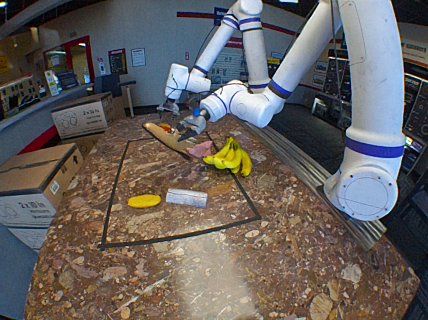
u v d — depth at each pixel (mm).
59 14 2051
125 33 3195
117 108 2203
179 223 477
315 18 303
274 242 425
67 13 2211
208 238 438
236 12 649
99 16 2653
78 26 2609
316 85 4977
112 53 3437
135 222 462
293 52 413
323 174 661
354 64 222
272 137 954
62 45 2762
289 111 5024
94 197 528
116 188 584
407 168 2075
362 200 269
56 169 565
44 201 470
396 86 165
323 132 3602
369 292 235
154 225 462
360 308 208
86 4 2220
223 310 269
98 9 2509
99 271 305
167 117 1322
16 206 421
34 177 466
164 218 489
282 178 683
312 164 725
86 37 2905
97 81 1831
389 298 192
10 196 381
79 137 1350
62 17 2220
